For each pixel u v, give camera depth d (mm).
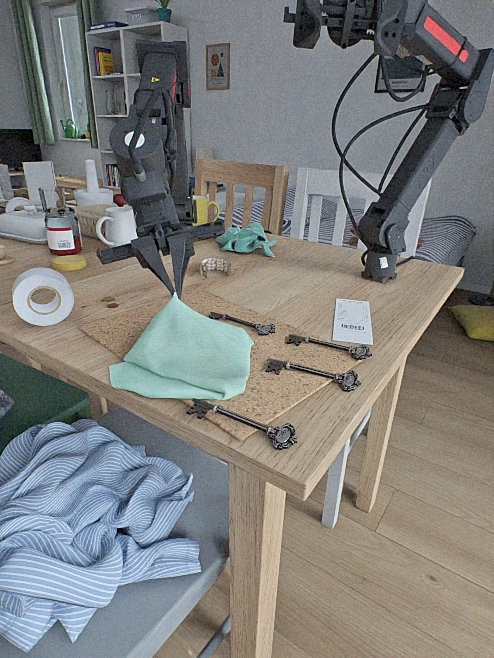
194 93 3791
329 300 754
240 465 403
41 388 992
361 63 2938
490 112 2622
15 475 610
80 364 531
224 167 1546
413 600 1012
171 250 535
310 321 669
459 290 3035
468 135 2728
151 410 458
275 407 454
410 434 1569
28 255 963
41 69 4708
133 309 686
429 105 793
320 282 842
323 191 1334
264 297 759
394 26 537
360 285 832
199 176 1606
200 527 658
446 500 1291
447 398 1790
